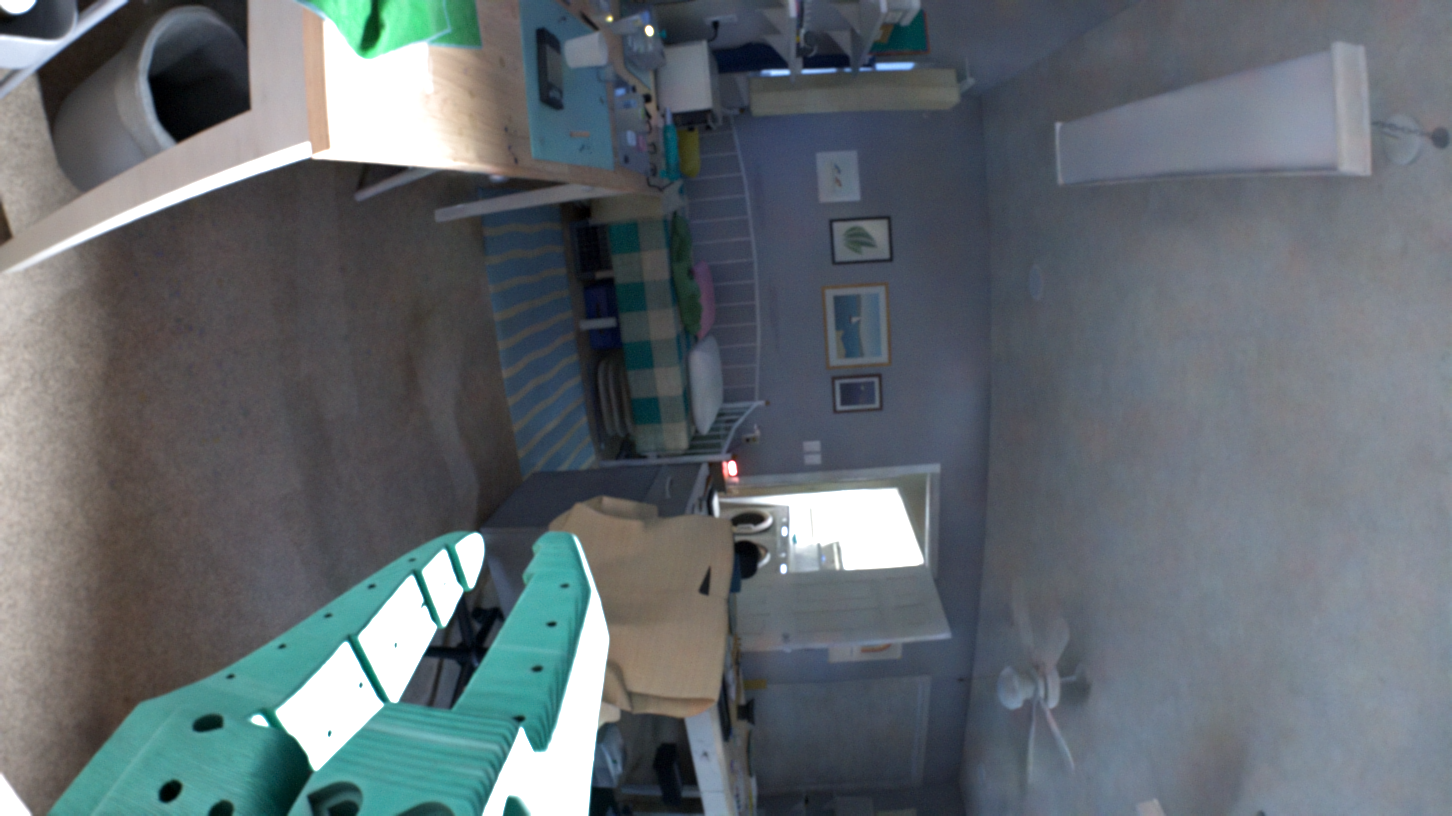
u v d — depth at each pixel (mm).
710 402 3544
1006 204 3513
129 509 756
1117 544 2403
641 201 2972
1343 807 966
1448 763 694
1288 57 1102
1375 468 1014
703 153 3876
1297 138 773
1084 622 2730
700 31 2132
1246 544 1521
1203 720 1666
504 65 766
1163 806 1832
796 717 5172
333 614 89
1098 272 2439
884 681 4973
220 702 64
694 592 1506
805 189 3912
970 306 4068
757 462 4470
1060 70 2465
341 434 1382
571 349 3092
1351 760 979
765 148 3848
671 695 1282
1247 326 1485
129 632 715
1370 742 930
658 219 3012
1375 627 979
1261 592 1435
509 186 2418
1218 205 1545
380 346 1565
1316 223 1144
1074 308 2731
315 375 1295
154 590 786
